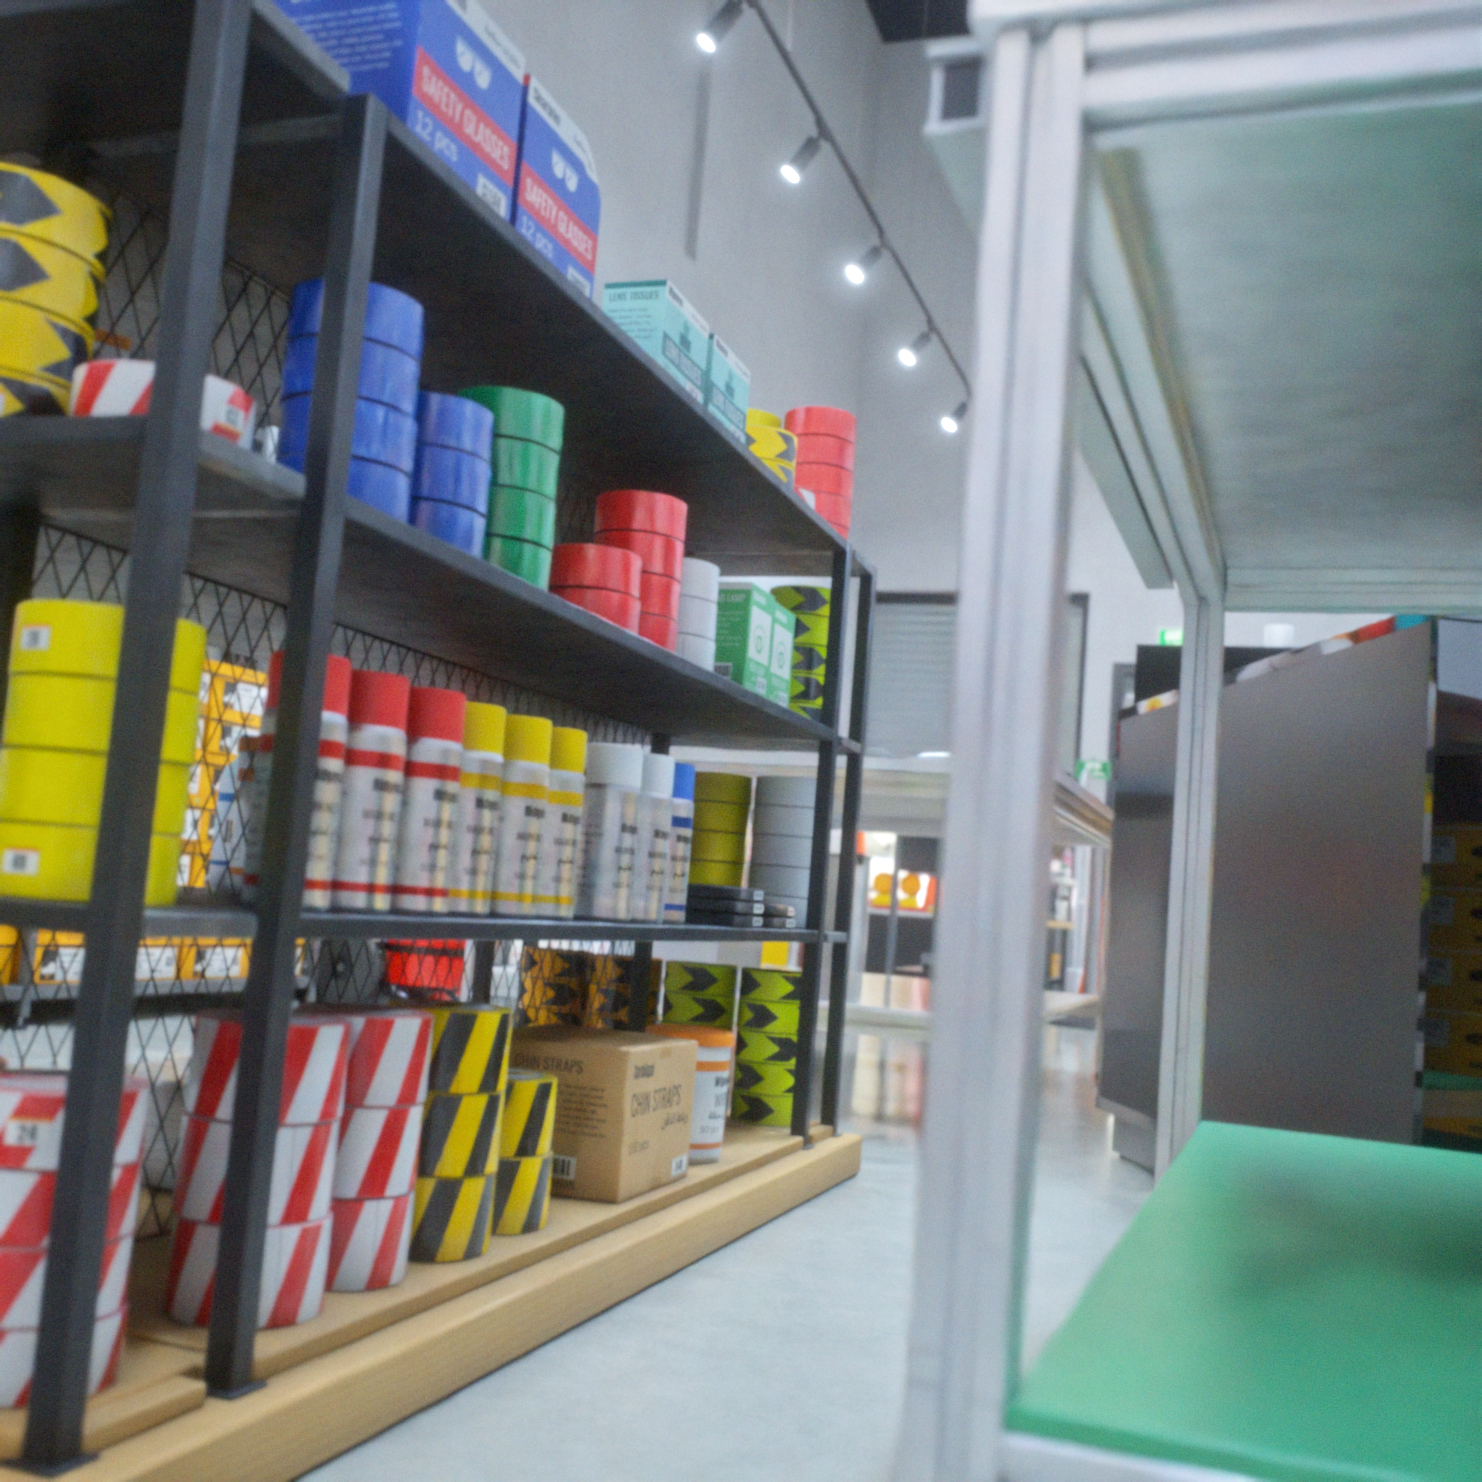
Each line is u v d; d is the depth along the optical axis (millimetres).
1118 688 10892
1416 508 1401
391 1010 1369
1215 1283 880
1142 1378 680
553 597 1478
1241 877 2474
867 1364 1475
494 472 1474
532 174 1454
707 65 8692
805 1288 1750
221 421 1059
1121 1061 2946
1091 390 1093
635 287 1784
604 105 7535
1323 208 848
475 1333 1318
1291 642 3558
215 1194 1162
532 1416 1256
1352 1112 2055
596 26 7415
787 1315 1628
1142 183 836
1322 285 946
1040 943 673
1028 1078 654
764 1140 2288
